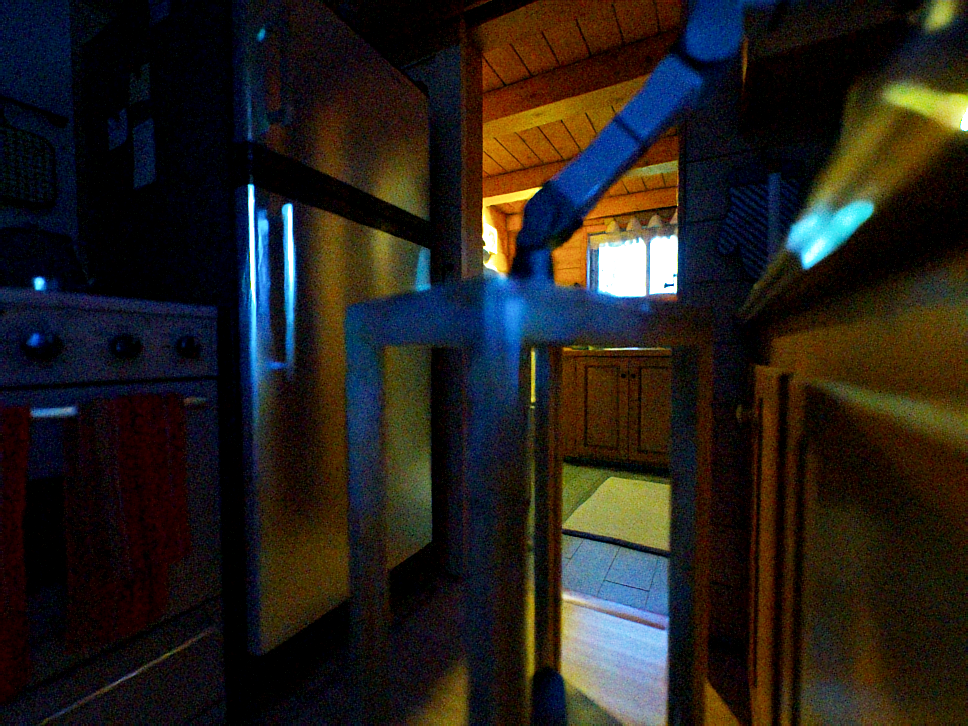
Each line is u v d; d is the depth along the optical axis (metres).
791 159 1.009
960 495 0.145
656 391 2.701
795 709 0.435
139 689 0.743
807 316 0.486
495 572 0.326
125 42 1.031
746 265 1.053
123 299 0.711
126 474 0.658
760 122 1.061
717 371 1.125
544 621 0.787
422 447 1.332
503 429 0.327
